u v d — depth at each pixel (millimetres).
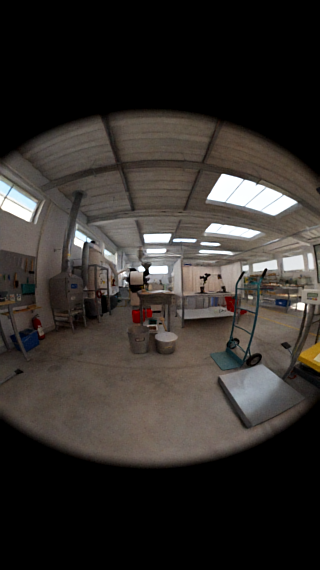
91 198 2099
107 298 3602
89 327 2210
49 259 1859
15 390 340
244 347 1167
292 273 4563
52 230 1782
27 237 1248
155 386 739
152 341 1671
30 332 1217
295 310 2094
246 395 411
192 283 3025
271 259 5729
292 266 4534
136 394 640
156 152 922
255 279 7907
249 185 1472
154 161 935
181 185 1819
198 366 978
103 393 619
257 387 445
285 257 4977
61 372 781
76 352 1222
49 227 1679
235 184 1594
